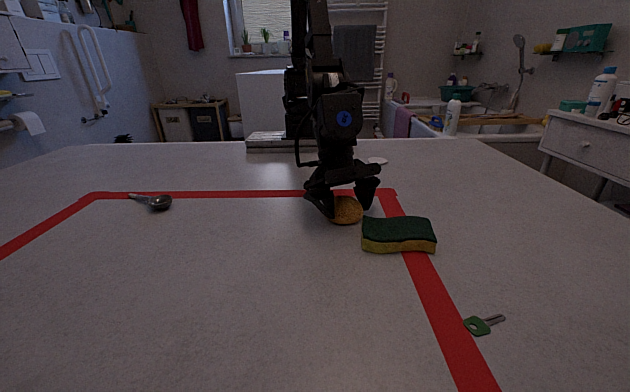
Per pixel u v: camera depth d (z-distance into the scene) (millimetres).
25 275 391
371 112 2996
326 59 483
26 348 290
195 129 2867
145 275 385
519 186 617
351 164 475
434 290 349
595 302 328
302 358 274
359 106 414
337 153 464
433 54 2824
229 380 257
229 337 296
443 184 635
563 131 1142
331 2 2546
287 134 864
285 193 610
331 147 457
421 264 393
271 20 2893
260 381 255
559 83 1643
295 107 816
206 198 597
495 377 254
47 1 1811
